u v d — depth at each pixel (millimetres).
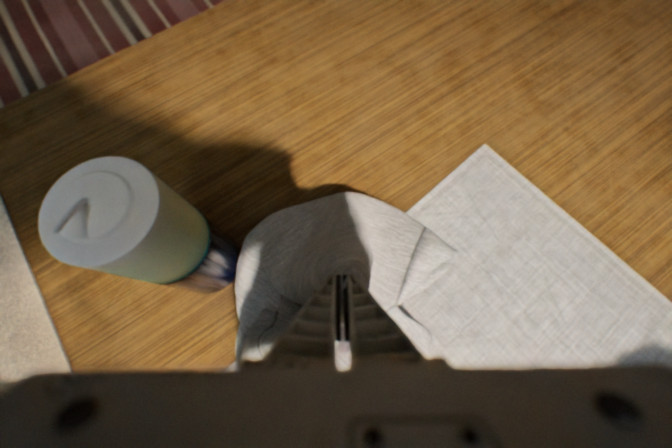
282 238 271
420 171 318
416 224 274
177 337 269
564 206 306
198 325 272
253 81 352
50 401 61
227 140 329
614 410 54
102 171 156
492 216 302
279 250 269
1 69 1298
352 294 136
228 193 310
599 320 272
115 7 1405
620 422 53
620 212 304
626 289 281
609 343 267
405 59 362
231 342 268
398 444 51
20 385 65
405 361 85
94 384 64
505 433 52
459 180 314
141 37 1350
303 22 379
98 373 67
